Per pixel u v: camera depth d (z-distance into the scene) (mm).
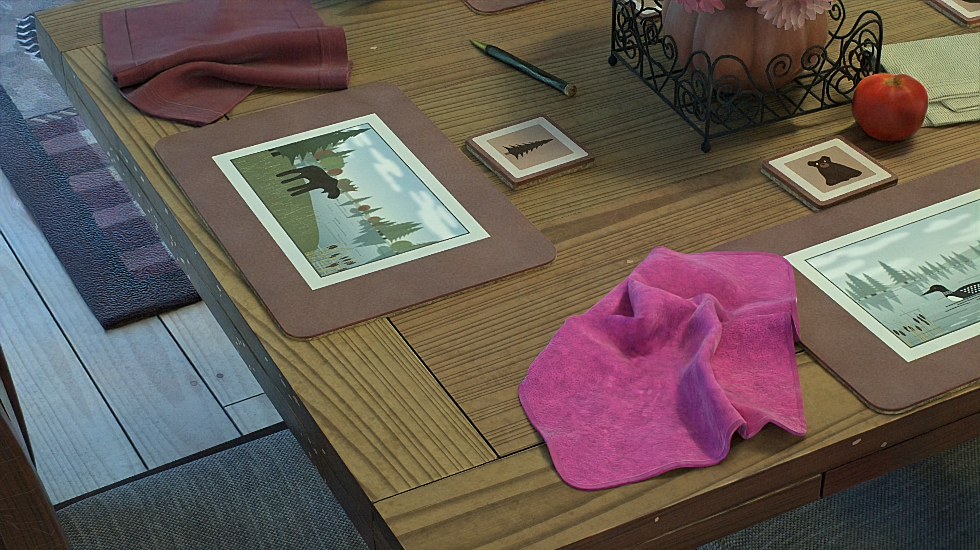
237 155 1563
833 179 1513
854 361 1318
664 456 1234
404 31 1757
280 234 1463
